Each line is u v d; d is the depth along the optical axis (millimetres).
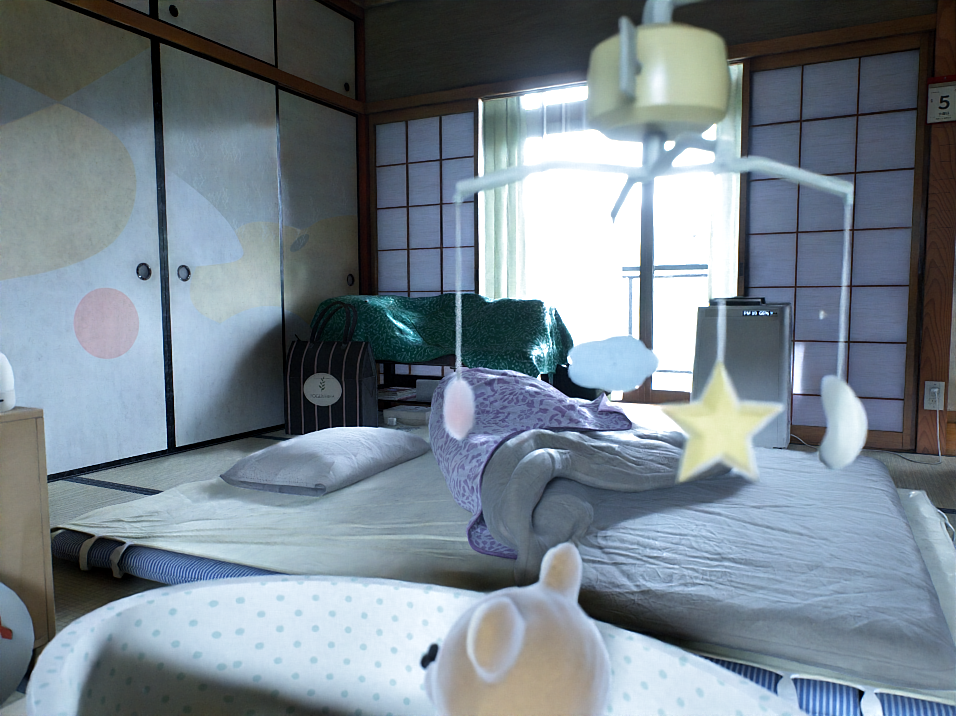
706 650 1185
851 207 3199
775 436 3113
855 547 1409
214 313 3344
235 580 930
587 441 1885
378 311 3679
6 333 2526
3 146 2496
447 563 1582
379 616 916
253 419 3585
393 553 1646
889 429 3197
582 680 558
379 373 4410
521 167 490
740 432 365
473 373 2417
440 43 4026
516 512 1394
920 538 1734
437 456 2205
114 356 2898
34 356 2615
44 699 653
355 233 4315
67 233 2709
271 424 3697
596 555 1409
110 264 2869
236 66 3408
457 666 565
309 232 3952
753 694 657
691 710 708
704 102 453
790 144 3291
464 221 4082
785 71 3278
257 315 3585
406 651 907
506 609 535
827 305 3272
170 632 886
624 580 1292
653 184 4497
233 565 1616
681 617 1181
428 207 4182
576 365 638
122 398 2937
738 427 365
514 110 4684
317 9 3948
